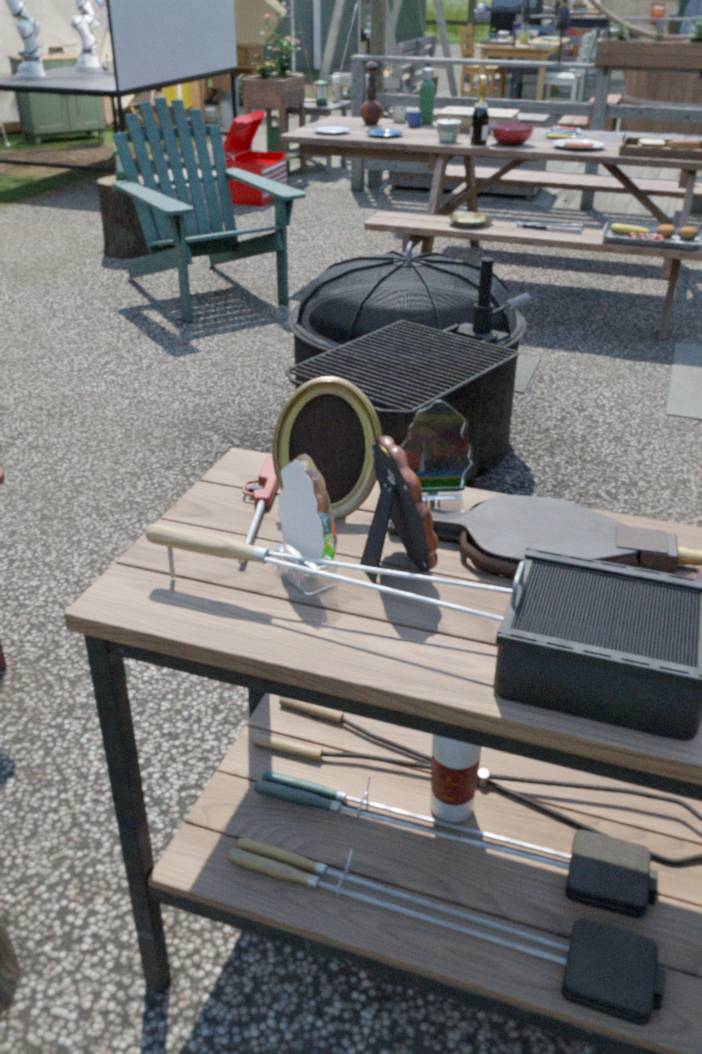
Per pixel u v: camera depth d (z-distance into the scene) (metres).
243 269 5.452
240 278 5.299
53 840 1.920
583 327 4.621
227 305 4.885
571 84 10.430
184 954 1.702
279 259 4.810
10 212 6.638
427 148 4.761
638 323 4.677
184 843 1.545
